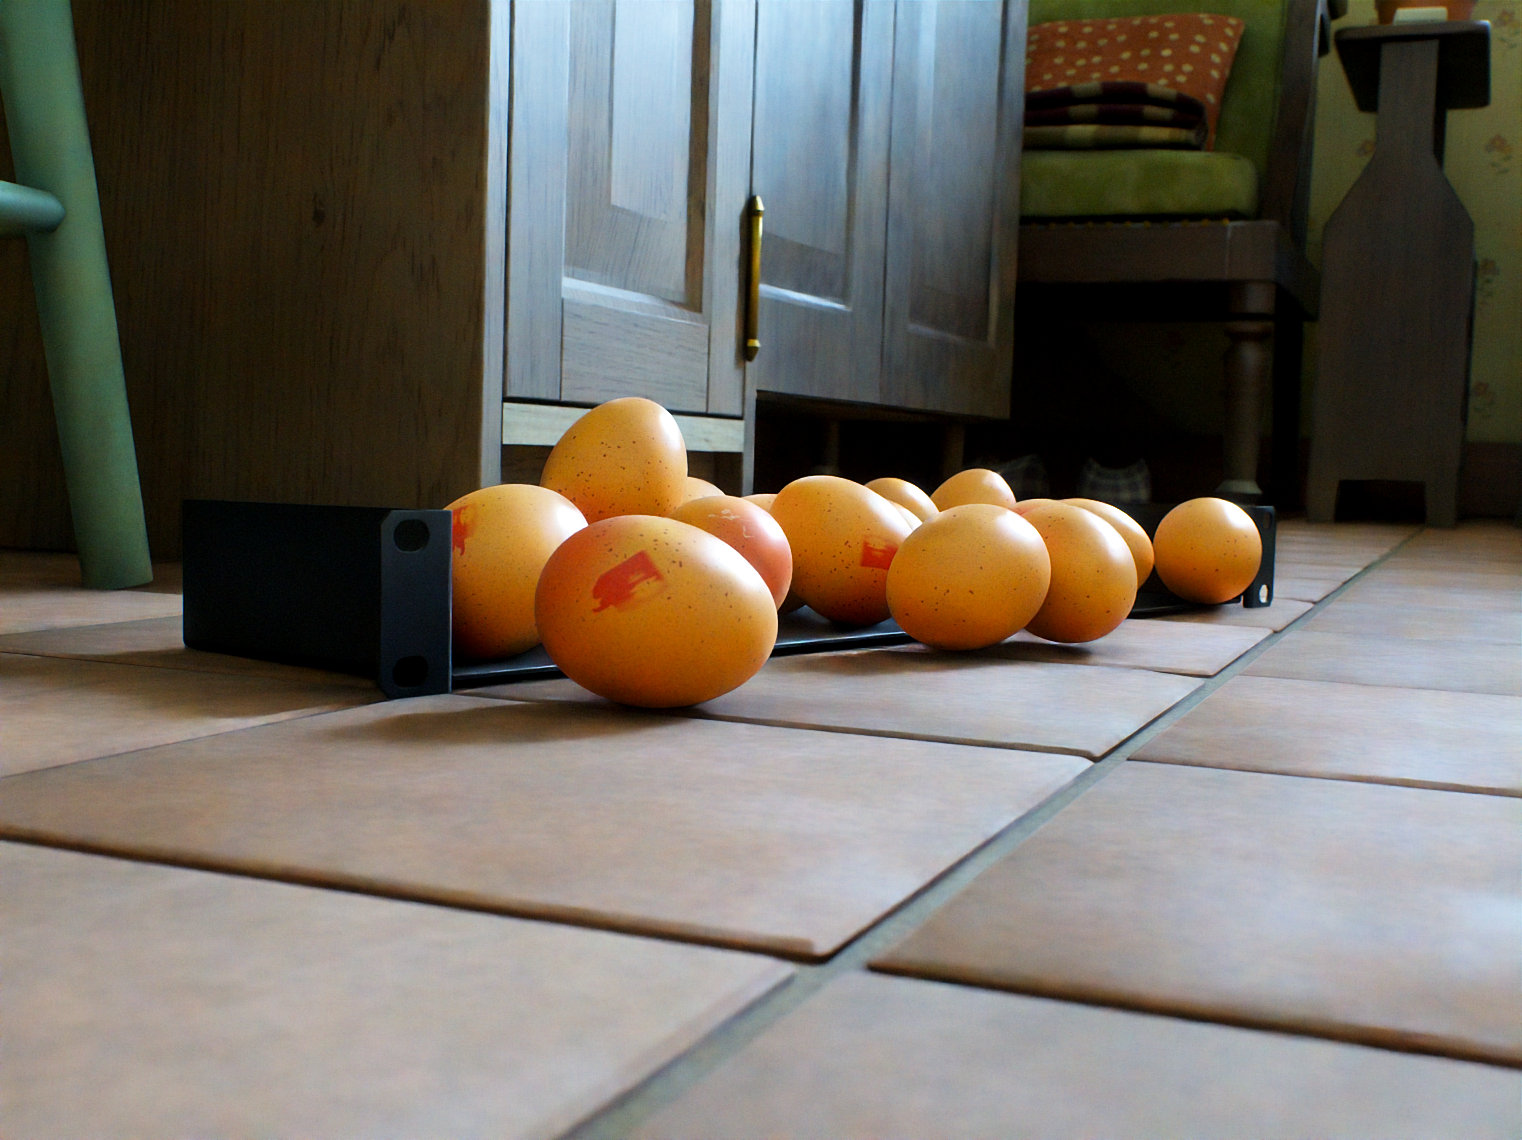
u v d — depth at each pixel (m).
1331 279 2.013
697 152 0.961
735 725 0.385
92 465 0.667
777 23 1.276
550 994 0.192
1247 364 2.001
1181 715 0.441
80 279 0.657
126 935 0.209
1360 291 2.002
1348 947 0.222
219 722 0.367
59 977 0.192
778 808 0.297
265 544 0.464
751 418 1.035
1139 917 0.234
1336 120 2.619
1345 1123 0.162
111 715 0.371
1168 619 0.691
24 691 0.401
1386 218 1.986
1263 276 1.984
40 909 0.219
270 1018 0.181
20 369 0.857
